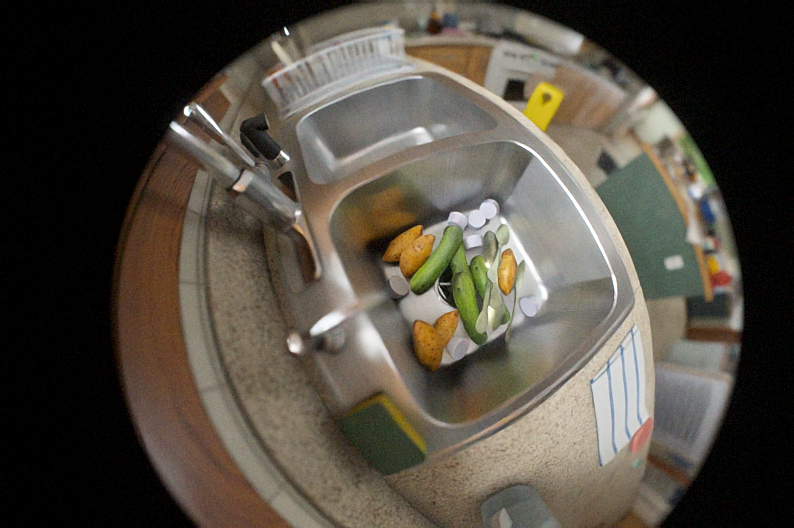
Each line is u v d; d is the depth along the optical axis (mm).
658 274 552
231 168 69
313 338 114
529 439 178
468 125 260
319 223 187
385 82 205
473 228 373
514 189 292
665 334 1081
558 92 207
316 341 143
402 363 211
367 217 259
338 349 174
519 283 374
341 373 180
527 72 454
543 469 175
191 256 72
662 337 1080
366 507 115
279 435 98
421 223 360
